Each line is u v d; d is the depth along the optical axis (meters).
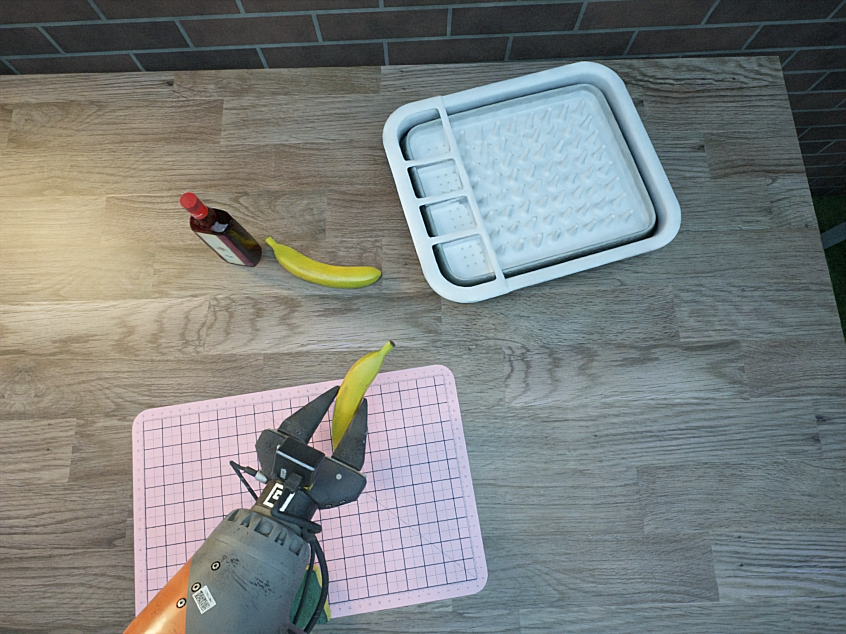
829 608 0.614
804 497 0.645
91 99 0.790
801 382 0.680
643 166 0.692
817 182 1.424
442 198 0.668
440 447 0.659
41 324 0.703
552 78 0.714
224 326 0.701
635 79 0.795
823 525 0.637
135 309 0.708
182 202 0.553
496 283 0.636
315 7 0.765
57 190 0.752
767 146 0.766
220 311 0.707
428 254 0.644
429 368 0.683
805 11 0.821
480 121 0.733
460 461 0.654
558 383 0.681
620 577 0.623
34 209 0.745
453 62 0.893
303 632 0.448
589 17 0.810
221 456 0.657
